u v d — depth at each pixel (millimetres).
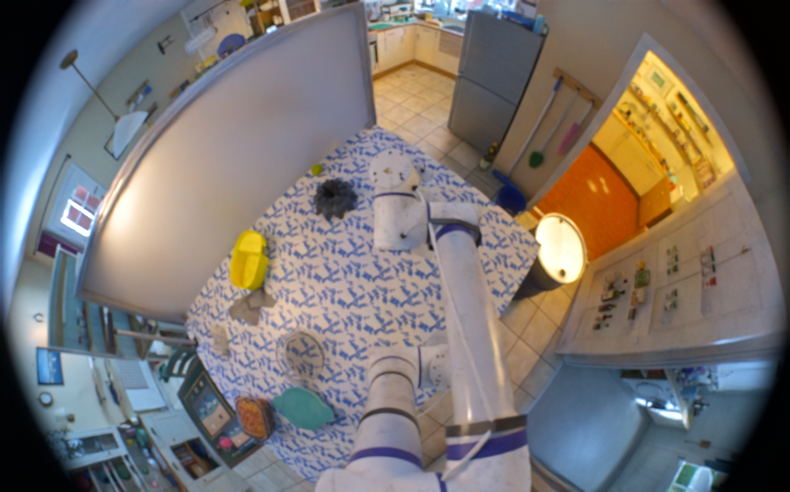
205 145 612
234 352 909
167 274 720
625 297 1015
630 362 727
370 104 1207
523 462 138
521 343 1668
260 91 662
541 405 1424
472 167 2276
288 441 745
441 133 2450
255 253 1037
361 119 1308
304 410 781
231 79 509
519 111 1365
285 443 737
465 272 384
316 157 1251
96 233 221
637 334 714
